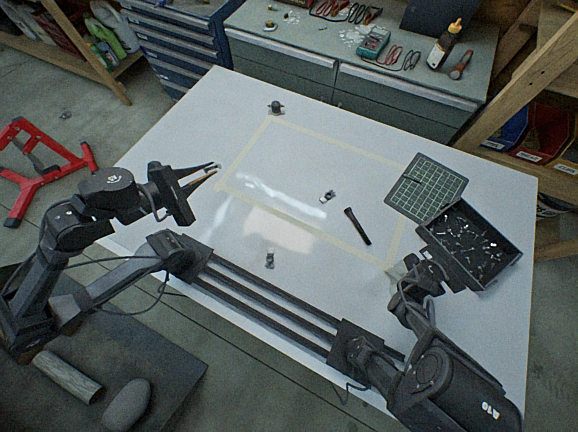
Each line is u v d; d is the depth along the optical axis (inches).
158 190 17.64
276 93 42.21
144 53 70.45
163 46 56.08
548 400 46.64
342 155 36.32
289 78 44.36
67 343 50.15
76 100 82.29
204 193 33.37
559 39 25.55
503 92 32.10
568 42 25.44
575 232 61.83
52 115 79.19
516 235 30.82
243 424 44.92
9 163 70.72
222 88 42.73
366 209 32.37
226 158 36.01
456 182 34.16
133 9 50.53
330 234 30.80
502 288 27.96
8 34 85.66
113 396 46.28
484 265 28.54
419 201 32.81
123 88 76.85
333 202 32.82
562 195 41.99
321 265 29.06
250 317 26.54
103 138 74.98
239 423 44.98
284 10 42.37
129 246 30.02
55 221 13.94
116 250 29.92
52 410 44.52
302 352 25.20
